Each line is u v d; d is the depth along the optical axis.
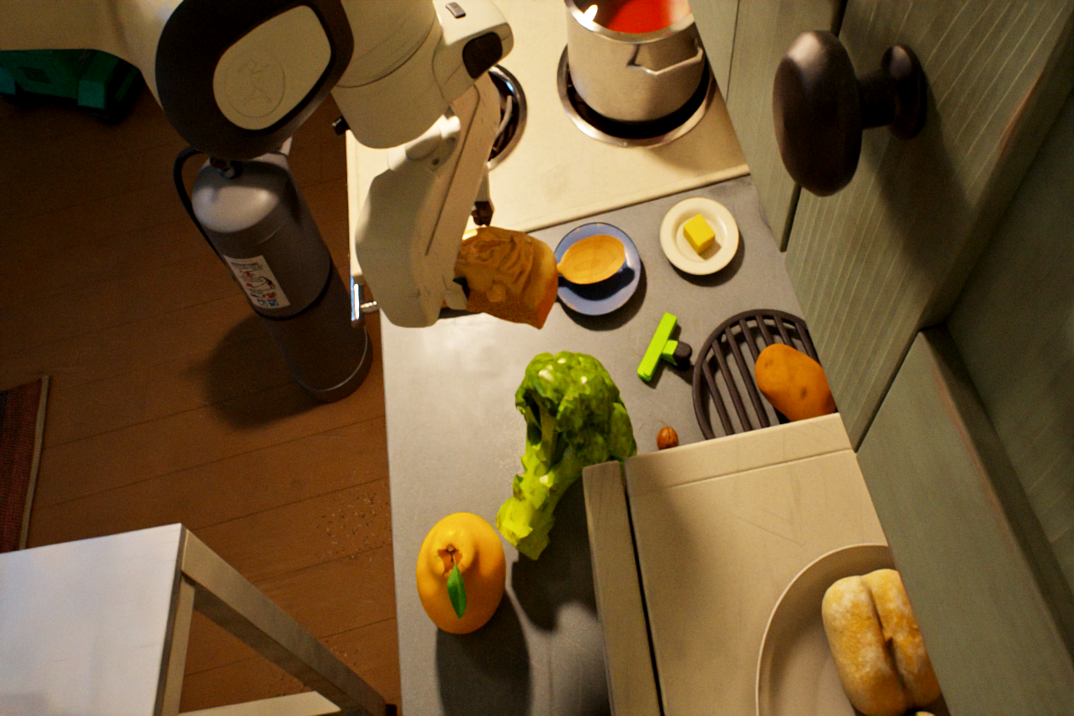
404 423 0.874
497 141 1.106
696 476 0.532
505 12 1.194
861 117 0.175
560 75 1.113
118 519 1.849
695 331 0.896
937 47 0.174
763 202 0.311
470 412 0.873
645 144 1.038
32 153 2.468
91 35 0.472
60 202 2.356
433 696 0.735
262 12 0.404
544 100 1.098
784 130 0.191
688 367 0.872
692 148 1.032
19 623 0.797
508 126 1.108
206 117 0.414
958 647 0.211
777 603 0.468
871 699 0.421
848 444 0.533
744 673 0.471
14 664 0.778
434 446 0.857
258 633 1.010
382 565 1.740
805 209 0.268
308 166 2.335
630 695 0.472
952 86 0.171
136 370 2.045
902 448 0.225
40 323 2.146
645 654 0.483
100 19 0.471
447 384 0.892
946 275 0.187
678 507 0.523
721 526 0.514
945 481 0.203
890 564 0.477
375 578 1.727
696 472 0.533
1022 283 0.170
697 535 0.513
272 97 0.428
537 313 0.606
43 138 2.497
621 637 0.489
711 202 0.967
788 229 0.292
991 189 0.165
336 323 1.784
